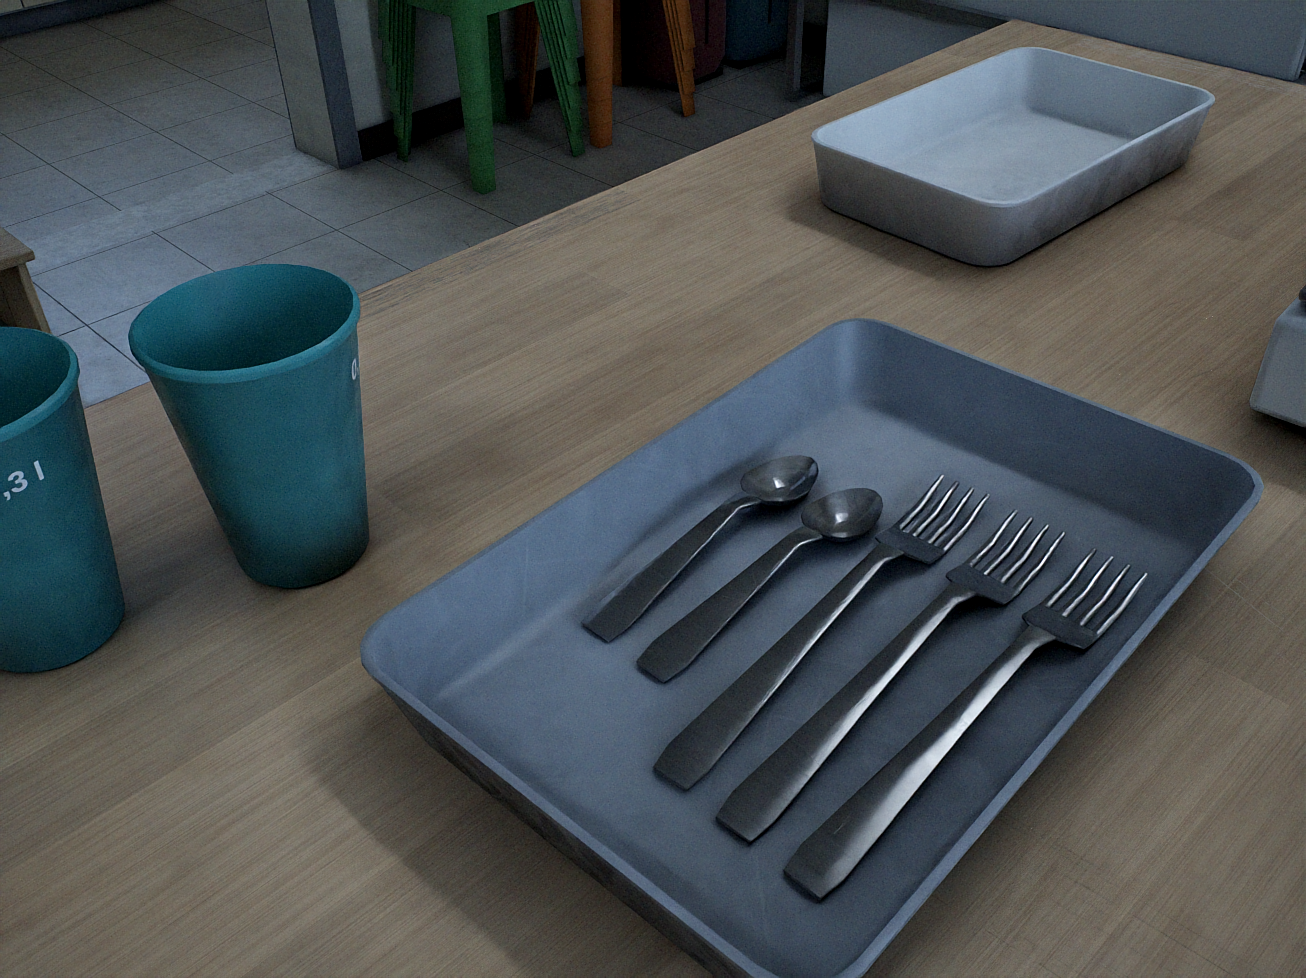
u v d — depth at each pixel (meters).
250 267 0.475
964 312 0.654
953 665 0.444
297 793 0.410
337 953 0.363
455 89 3.251
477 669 0.448
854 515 0.510
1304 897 0.369
